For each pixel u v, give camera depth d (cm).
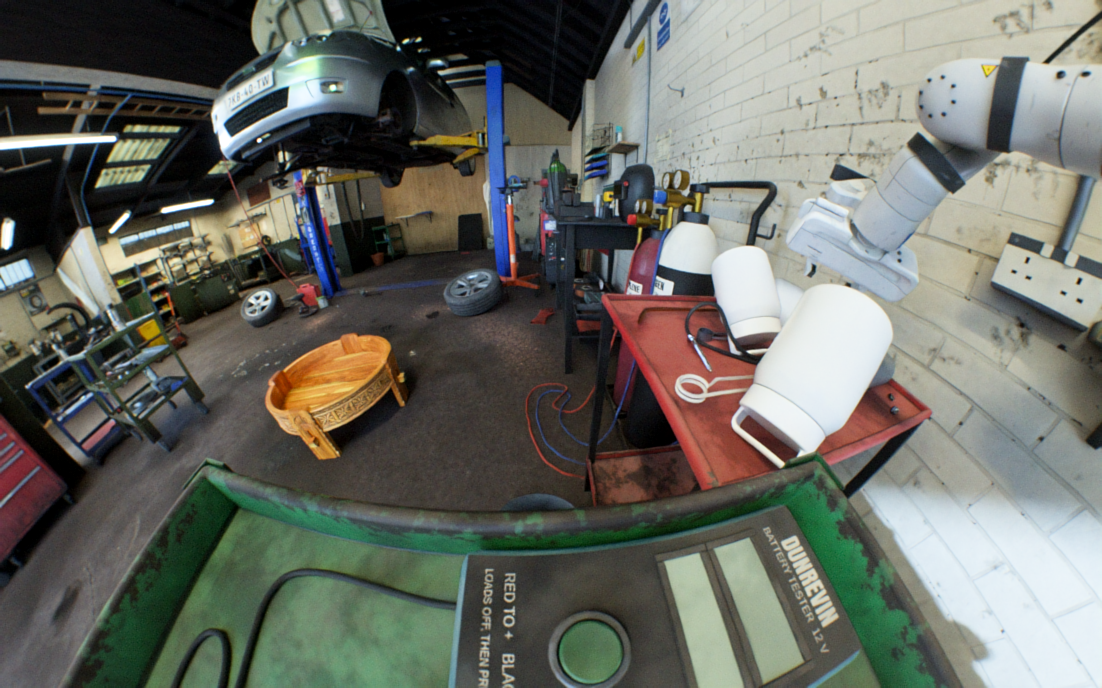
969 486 13.8
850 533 8.4
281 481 82.7
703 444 22.6
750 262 32.8
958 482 15.9
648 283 91.9
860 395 14.4
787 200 54.2
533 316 239.6
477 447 113.7
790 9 25.6
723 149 75.1
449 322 230.2
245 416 112.2
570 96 354.1
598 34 163.3
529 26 192.6
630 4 100.4
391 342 198.6
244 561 8.2
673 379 31.5
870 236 18.3
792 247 29.4
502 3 169.2
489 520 10.8
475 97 418.8
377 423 122.1
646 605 7.9
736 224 78.1
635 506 11.4
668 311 50.8
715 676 5.1
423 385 151.3
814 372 15.7
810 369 16.0
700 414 26.1
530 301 273.7
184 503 6.9
